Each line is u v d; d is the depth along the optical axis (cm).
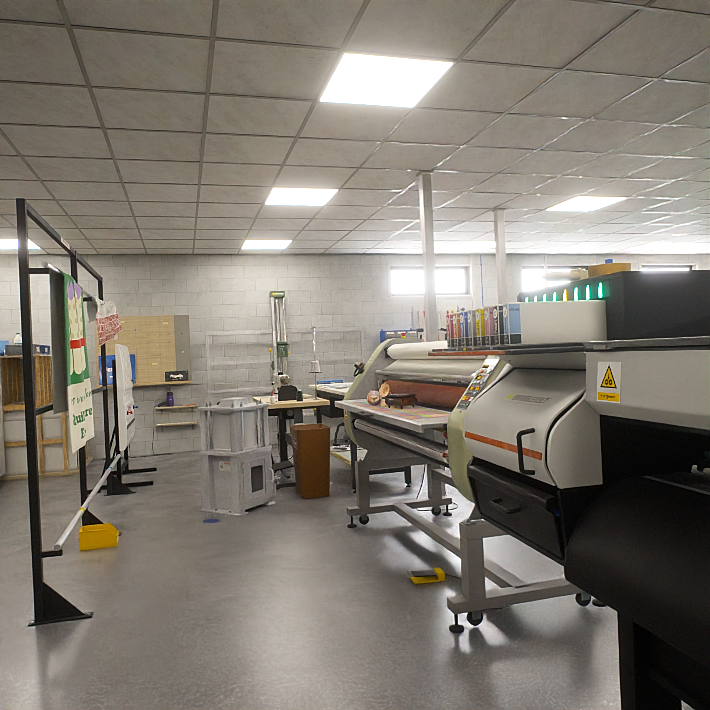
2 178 466.3
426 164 480.5
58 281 348.8
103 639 277.1
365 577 339.9
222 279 850.6
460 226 732.8
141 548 410.4
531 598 277.3
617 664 235.9
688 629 96.3
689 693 129.5
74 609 301.9
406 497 520.4
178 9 252.0
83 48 279.6
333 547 395.0
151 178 484.5
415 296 925.0
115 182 489.3
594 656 242.8
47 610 298.7
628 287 137.9
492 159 474.7
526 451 138.0
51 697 230.1
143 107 348.2
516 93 351.9
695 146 462.2
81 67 296.7
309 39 281.2
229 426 496.2
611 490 131.2
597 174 530.1
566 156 475.2
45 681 242.0
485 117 386.7
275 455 770.2
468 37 285.6
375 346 907.6
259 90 332.9
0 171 449.3
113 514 505.8
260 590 327.6
